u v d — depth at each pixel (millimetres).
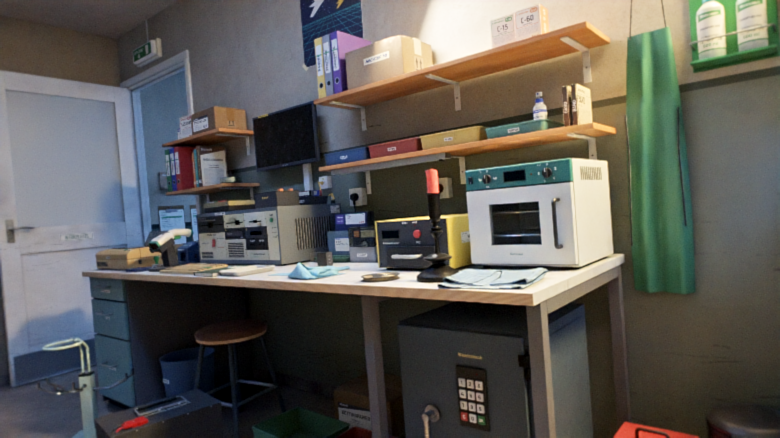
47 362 3378
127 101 3885
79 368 3531
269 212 2185
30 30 3511
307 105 2494
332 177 2544
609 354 1743
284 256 2165
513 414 1279
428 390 1444
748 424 1291
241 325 2304
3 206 3228
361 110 2376
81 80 3747
